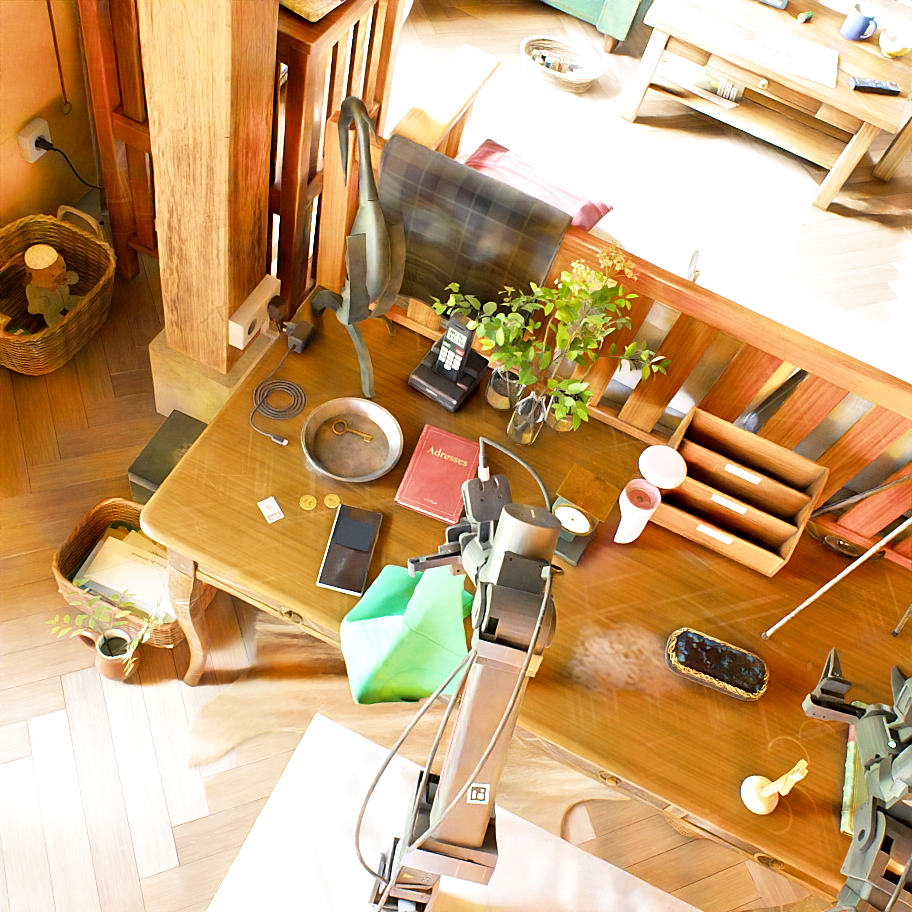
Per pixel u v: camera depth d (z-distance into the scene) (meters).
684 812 1.519
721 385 1.995
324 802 1.353
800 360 1.830
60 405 2.442
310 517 1.543
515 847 1.371
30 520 2.261
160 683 2.116
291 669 2.178
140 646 2.151
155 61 1.637
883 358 2.513
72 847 1.910
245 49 1.606
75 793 1.964
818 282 3.262
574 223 2.412
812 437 2.087
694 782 1.430
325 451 1.611
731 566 1.649
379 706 2.172
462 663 0.893
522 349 1.542
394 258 1.479
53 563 2.083
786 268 3.269
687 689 1.509
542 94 3.520
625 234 2.577
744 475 1.628
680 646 1.507
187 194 1.856
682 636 1.518
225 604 2.243
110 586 2.159
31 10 2.273
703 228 3.298
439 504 1.587
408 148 1.847
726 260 2.612
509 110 3.440
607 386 2.298
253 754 2.073
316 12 1.850
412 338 1.785
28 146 2.445
